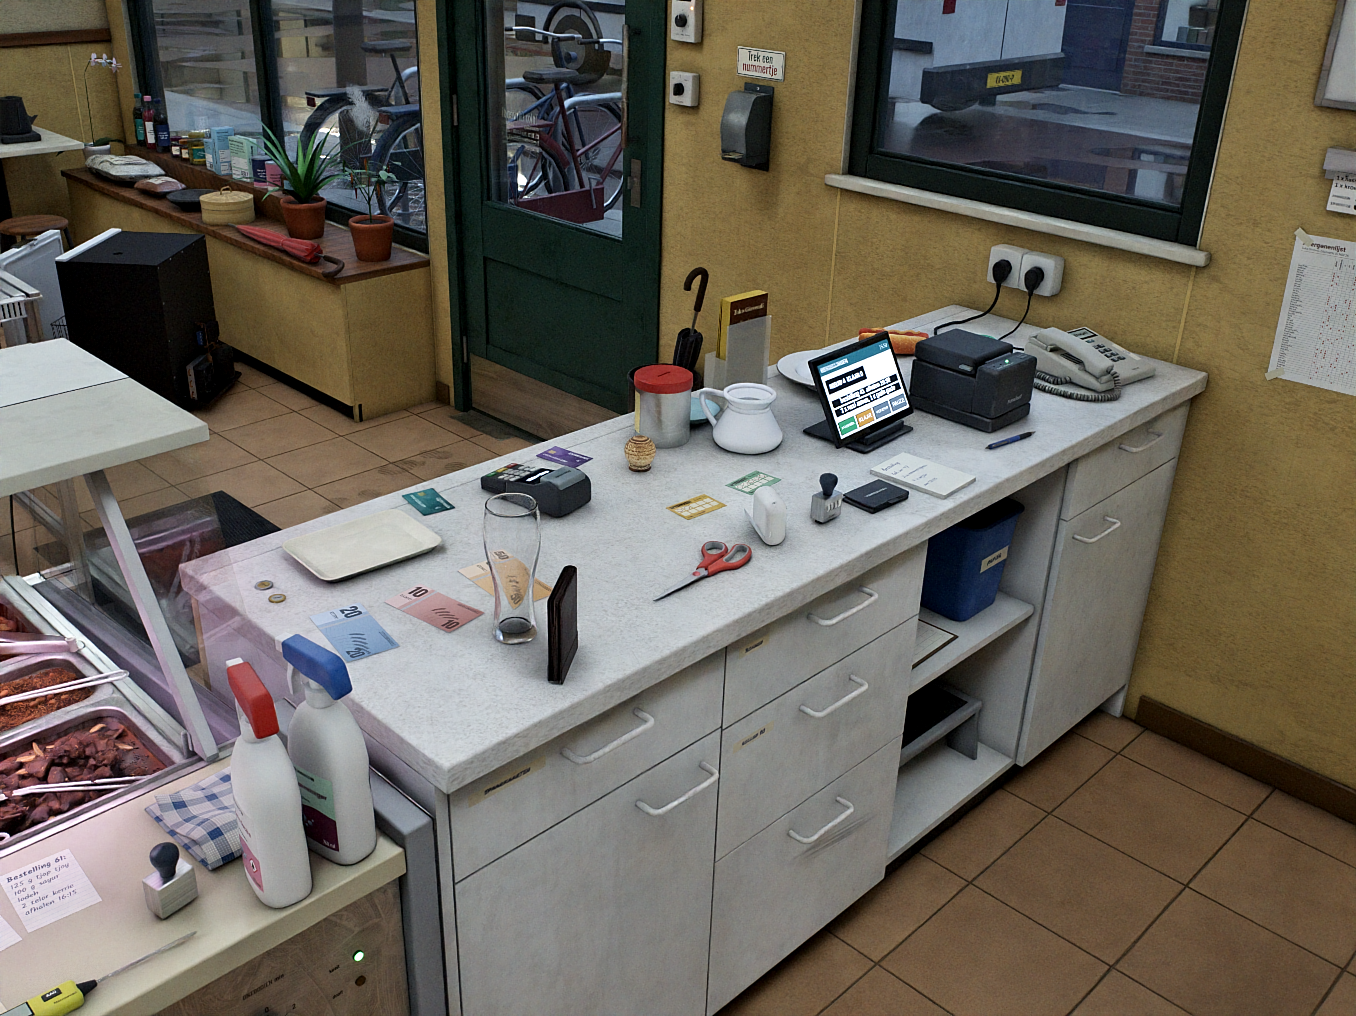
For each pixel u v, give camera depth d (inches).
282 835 51.74
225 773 60.81
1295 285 100.88
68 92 234.77
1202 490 111.55
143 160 223.15
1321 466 103.68
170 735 68.59
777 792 80.85
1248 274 103.33
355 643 65.93
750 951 85.30
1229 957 95.84
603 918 71.54
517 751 60.07
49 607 80.47
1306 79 96.00
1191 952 96.20
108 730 70.39
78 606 83.70
